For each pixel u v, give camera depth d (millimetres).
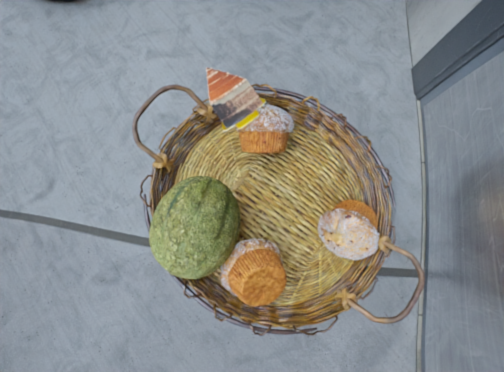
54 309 369
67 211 405
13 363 352
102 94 455
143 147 355
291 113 437
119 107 450
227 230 301
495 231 275
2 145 428
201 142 431
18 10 497
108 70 468
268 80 467
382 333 375
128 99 454
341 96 465
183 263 277
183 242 273
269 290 318
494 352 263
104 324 367
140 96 455
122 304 376
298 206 411
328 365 364
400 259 403
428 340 350
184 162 425
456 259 325
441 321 333
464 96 344
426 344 353
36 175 417
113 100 453
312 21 506
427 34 446
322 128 429
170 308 378
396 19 519
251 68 473
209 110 395
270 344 370
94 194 413
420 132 457
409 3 520
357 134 390
